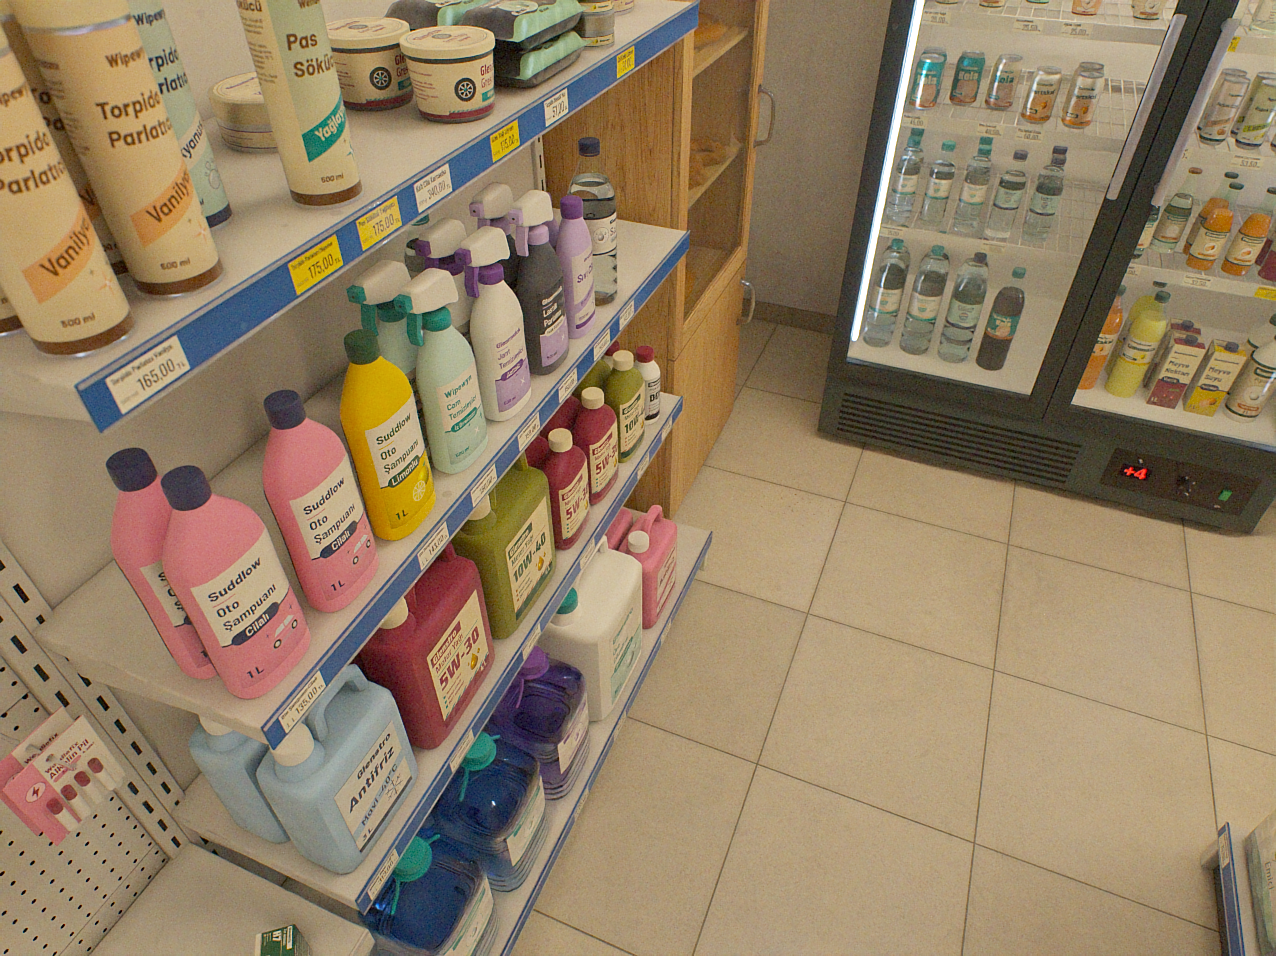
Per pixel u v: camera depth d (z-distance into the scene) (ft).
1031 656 6.560
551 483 4.672
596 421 4.970
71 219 1.722
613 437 5.192
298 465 2.586
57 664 3.040
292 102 2.255
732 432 8.734
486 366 3.630
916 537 7.558
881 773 5.811
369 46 2.958
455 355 3.266
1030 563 7.313
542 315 3.888
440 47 2.848
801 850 5.404
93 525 3.070
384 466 3.007
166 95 2.106
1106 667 6.479
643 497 7.212
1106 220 6.269
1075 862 5.342
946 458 8.146
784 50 8.435
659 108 5.048
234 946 3.588
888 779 5.777
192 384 3.324
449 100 2.957
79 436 2.929
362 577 3.019
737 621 6.832
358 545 2.946
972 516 7.765
